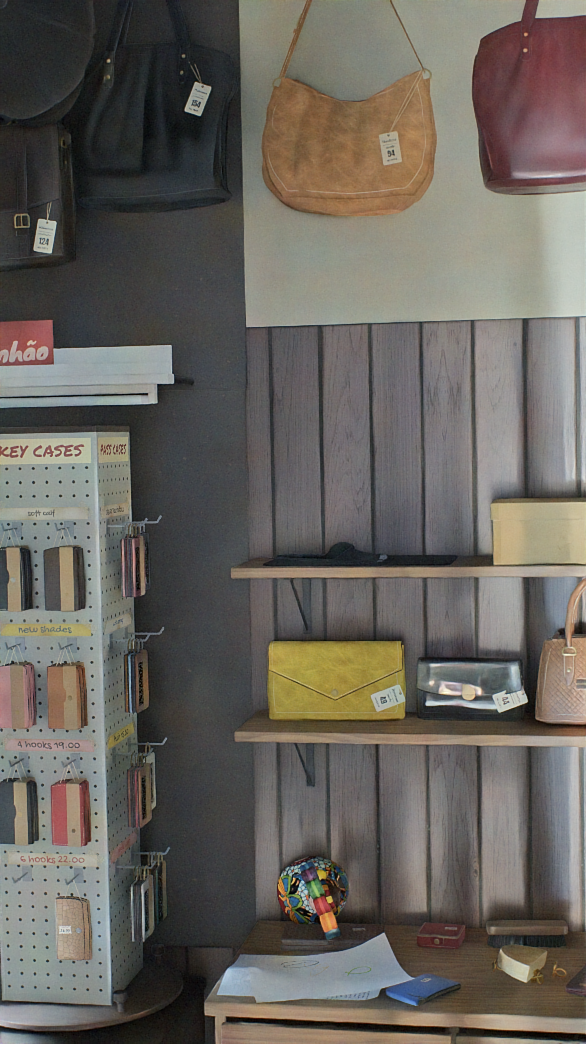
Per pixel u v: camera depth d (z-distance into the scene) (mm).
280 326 3046
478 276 2971
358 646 2934
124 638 2958
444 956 2873
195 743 3118
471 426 2990
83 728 2832
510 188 2842
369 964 2834
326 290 3024
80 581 2787
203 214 3053
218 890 3127
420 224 2985
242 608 3086
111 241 3089
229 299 3053
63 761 2843
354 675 2934
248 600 3082
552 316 2950
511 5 2932
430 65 2965
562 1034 2984
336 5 2990
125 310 3092
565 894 3007
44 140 2836
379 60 2981
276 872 3108
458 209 2970
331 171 2869
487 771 3021
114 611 2897
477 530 2999
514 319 2964
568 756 2992
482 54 2844
